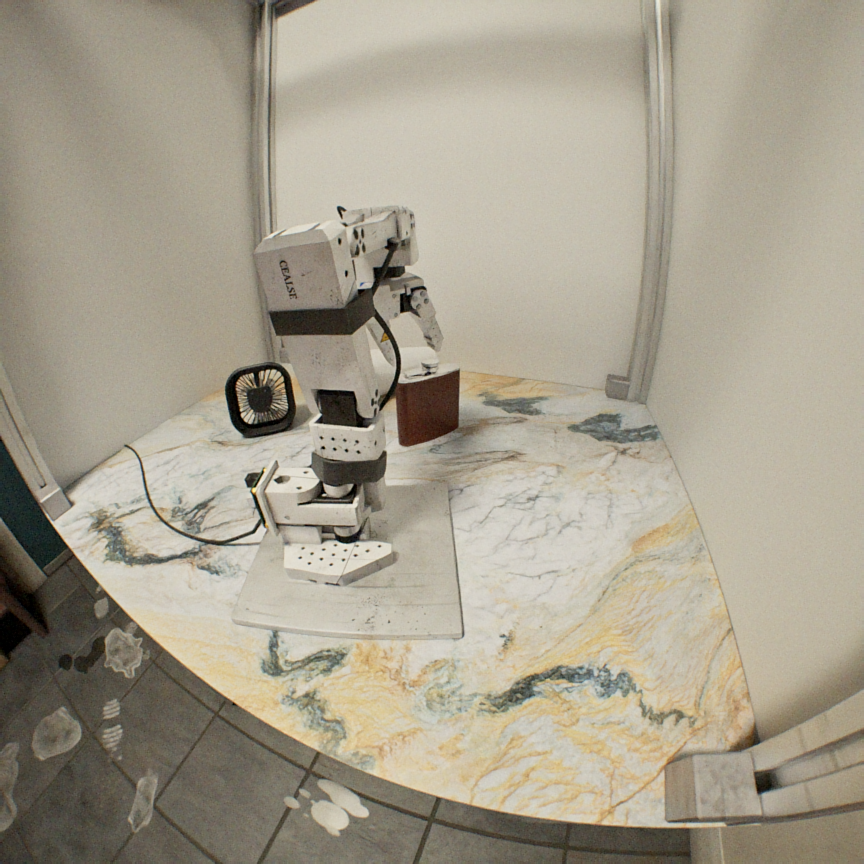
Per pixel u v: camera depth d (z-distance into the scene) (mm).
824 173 105
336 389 240
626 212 467
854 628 80
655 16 243
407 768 139
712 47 174
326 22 396
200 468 411
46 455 311
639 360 547
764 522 188
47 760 329
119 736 463
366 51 424
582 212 495
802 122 108
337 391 250
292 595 246
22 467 256
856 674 69
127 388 449
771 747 78
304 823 409
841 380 120
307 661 202
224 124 461
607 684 177
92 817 275
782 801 56
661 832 332
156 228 424
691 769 95
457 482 394
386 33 396
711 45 175
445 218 576
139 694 586
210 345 623
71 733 414
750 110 158
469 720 168
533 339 637
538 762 137
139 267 417
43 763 318
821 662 92
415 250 320
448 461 431
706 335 331
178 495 358
